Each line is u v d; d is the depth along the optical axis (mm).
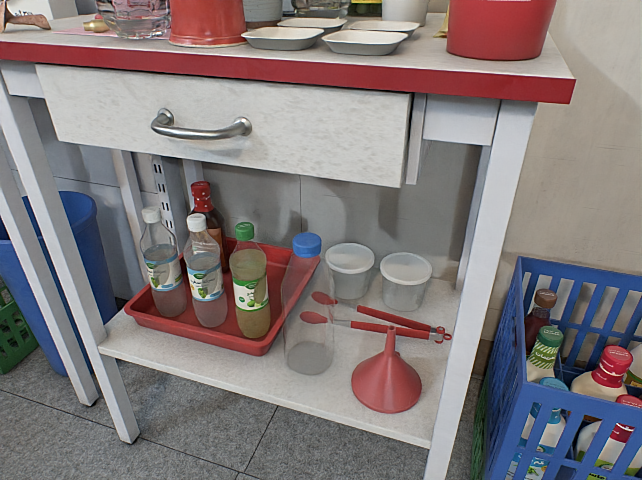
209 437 1010
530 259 798
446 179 926
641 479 586
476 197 851
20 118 616
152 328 860
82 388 1033
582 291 952
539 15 394
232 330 860
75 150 1138
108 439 1006
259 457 969
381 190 985
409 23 548
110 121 542
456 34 425
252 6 581
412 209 984
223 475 936
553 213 890
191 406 1079
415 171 468
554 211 887
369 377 723
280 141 481
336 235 1083
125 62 483
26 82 575
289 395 738
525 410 588
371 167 463
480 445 853
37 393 1112
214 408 1074
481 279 500
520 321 665
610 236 877
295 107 457
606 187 835
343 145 460
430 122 438
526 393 573
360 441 1001
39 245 860
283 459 965
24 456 972
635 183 816
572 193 860
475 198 853
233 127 468
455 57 429
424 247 1022
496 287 1014
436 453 672
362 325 850
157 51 465
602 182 833
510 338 732
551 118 807
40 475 937
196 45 472
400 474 937
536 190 878
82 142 573
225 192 1126
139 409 1072
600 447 579
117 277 1341
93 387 1064
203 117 497
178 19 472
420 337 835
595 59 742
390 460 963
